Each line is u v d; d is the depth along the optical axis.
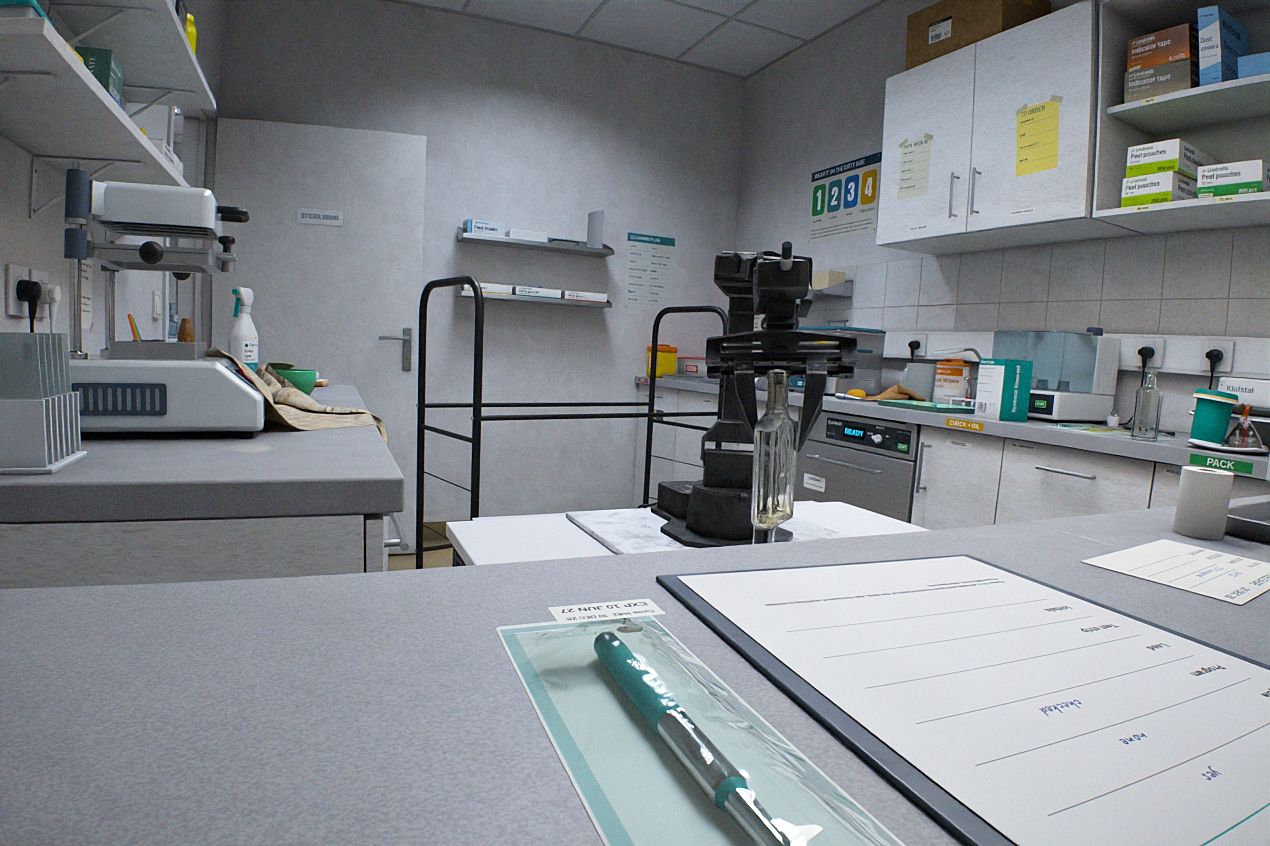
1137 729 0.228
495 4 3.231
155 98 1.582
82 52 1.048
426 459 3.585
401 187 3.134
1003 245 2.407
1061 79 1.888
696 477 3.369
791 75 3.619
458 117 3.413
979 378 1.967
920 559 0.445
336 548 0.677
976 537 0.524
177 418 0.835
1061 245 2.247
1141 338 1.955
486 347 3.632
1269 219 1.592
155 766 0.186
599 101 3.692
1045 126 1.949
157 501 0.605
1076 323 2.206
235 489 0.632
